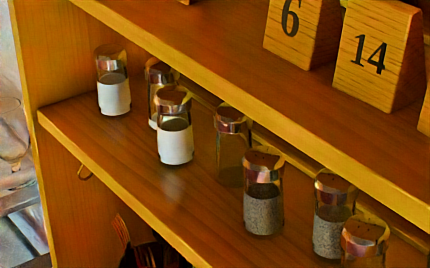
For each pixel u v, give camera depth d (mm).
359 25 628
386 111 622
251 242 837
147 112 1066
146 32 762
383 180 551
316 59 683
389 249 819
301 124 613
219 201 898
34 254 2035
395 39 605
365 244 699
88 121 1053
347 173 581
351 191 766
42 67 1067
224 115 881
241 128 883
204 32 755
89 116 1064
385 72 617
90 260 1244
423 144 584
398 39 603
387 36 610
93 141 1012
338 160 585
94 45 1098
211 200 901
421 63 621
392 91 615
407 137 592
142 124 1042
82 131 1033
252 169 802
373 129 603
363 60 631
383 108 624
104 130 1033
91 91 1120
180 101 915
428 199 529
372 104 631
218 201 898
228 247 832
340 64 649
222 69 692
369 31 622
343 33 642
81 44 1086
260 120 651
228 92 677
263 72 685
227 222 867
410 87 623
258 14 785
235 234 849
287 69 688
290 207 884
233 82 672
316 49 678
